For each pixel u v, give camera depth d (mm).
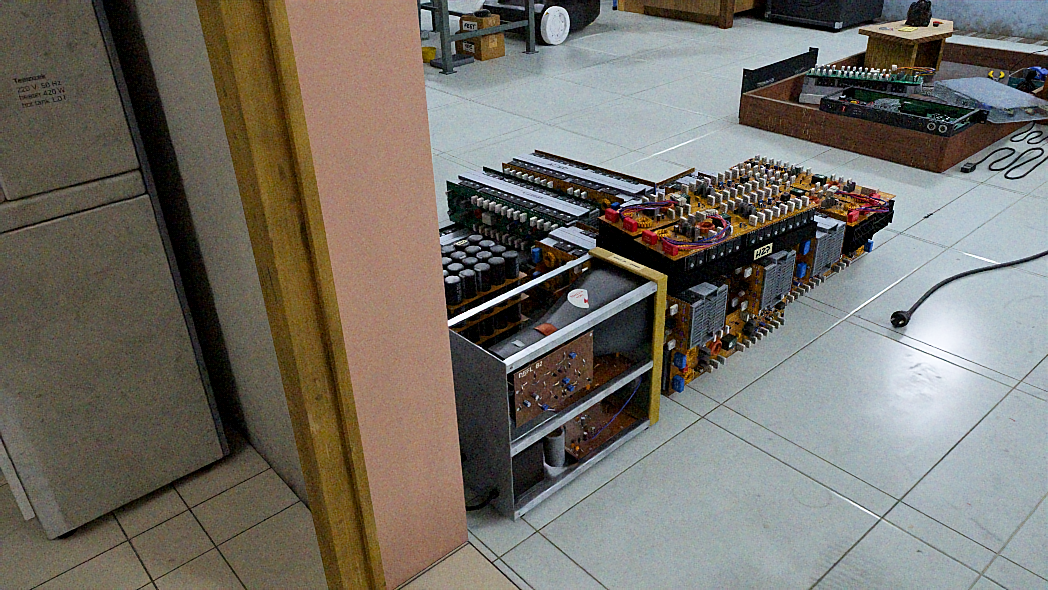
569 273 1727
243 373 1419
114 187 1201
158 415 1380
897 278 2033
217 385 1602
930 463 1445
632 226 1604
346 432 1054
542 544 1311
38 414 1247
